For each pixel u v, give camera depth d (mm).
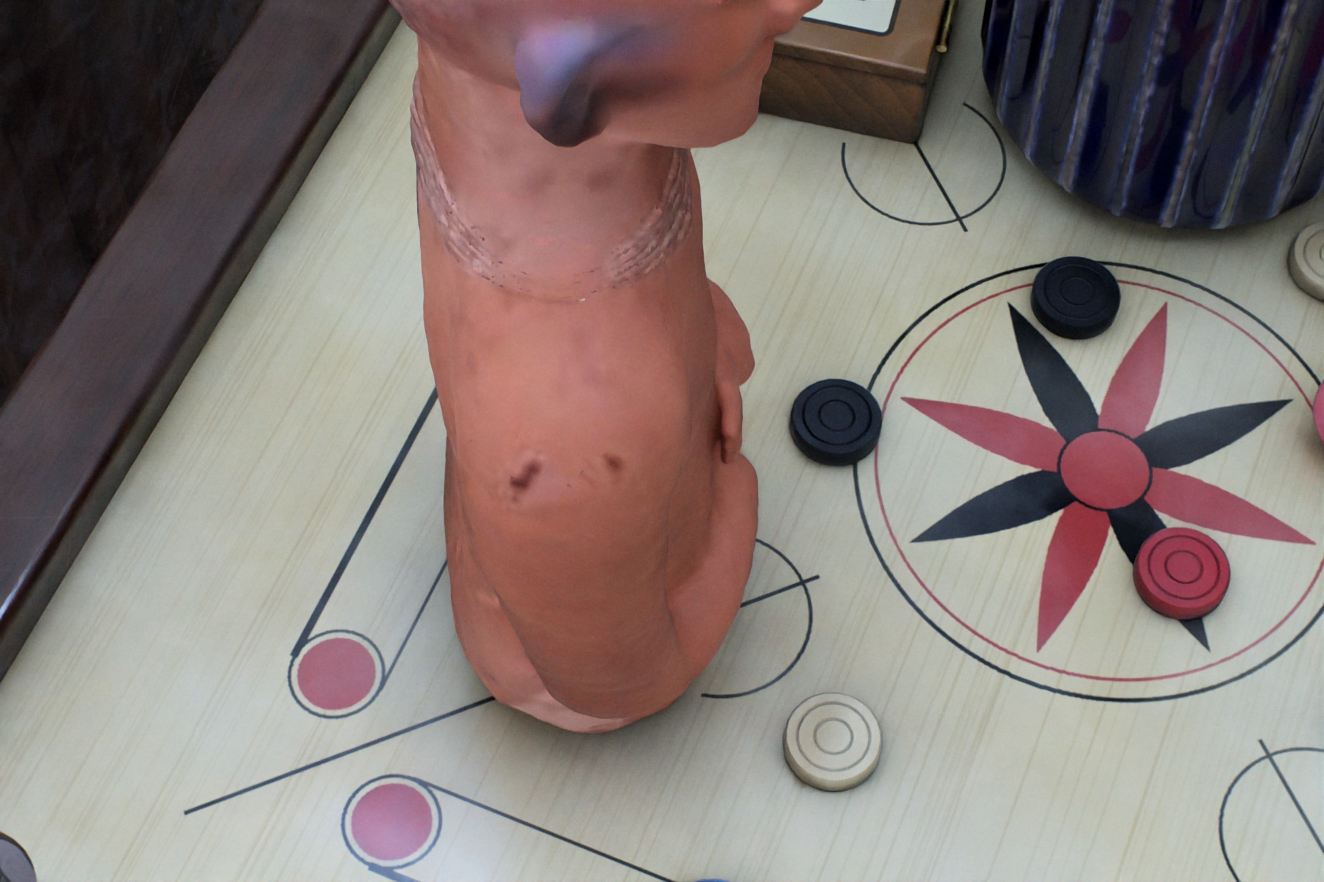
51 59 1150
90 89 1196
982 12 937
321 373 853
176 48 1271
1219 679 793
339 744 782
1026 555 817
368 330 863
